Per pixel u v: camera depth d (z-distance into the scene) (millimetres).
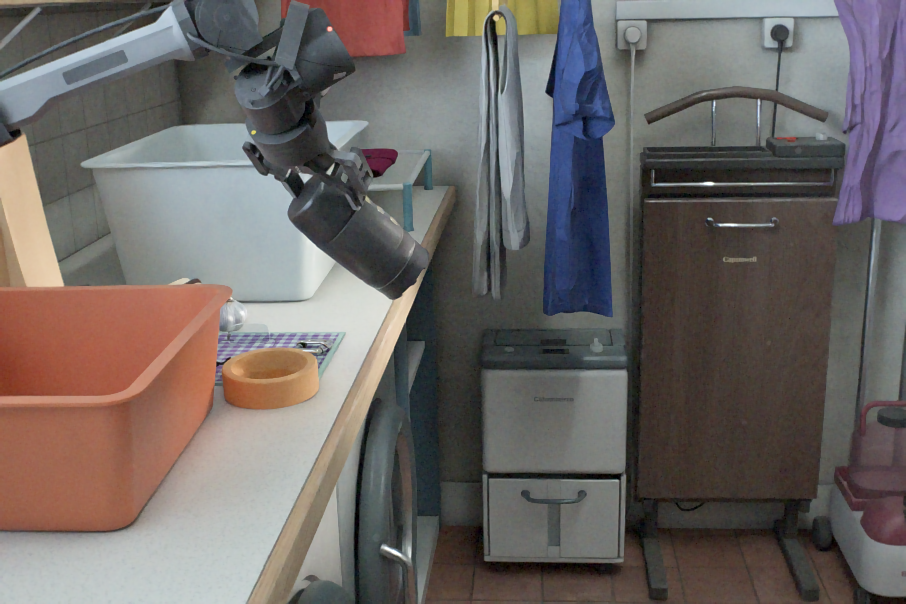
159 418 986
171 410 1025
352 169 1133
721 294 2387
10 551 901
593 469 2453
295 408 1203
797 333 2398
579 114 1782
